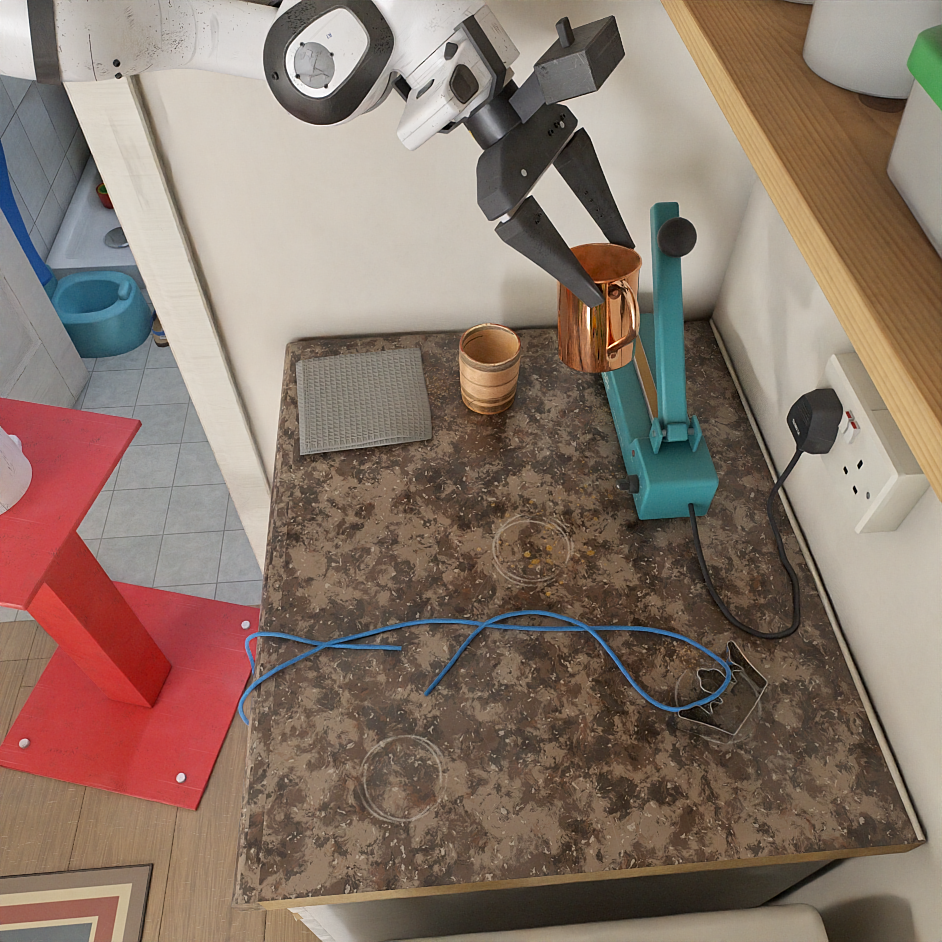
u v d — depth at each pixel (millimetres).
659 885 836
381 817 687
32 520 1107
